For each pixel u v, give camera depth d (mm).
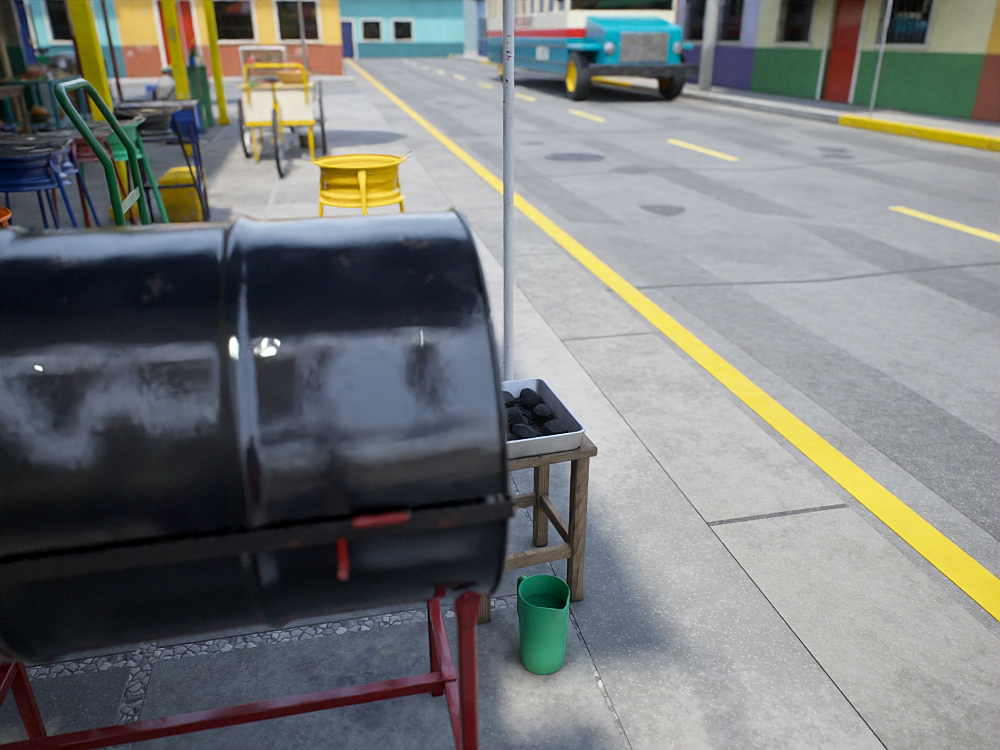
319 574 899
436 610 1515
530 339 3585
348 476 852
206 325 847
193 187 5704
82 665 1736
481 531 915
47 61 13498
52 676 1707
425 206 6373
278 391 837
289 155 9092
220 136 10814
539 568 2046
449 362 877
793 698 1644
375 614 1884
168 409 814
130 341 826
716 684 1680
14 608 829
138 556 815
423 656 1757
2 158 3366
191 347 834
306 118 8469
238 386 824
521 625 1680
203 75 11752
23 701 1434
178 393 818
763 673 1708
